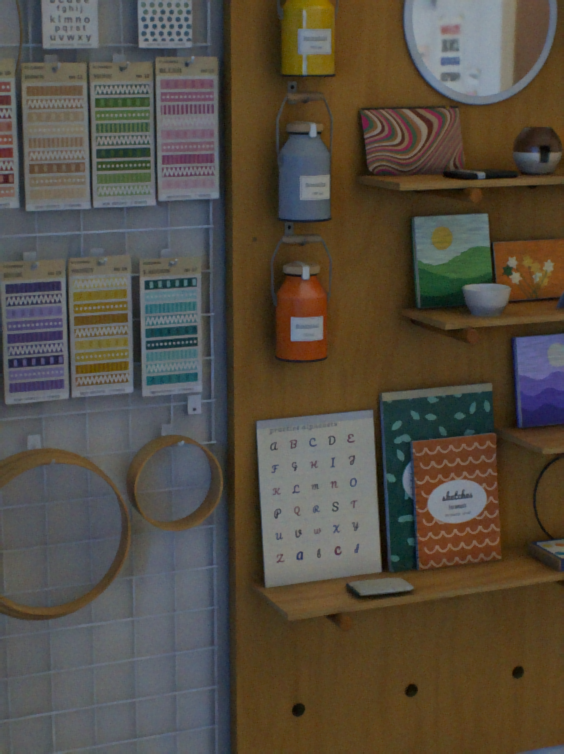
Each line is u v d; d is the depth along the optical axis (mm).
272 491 2835
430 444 2924
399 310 2890
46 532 2757
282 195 2693
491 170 2754
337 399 2876
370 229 2838
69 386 2739
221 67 2735
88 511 2781
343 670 2988
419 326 2884
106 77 2626
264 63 2704
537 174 2791
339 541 2888
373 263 2852
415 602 3019
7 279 2620
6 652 2772
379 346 2888
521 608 3114
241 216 2740
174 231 2759
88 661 2849
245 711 2925
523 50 2878
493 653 3109
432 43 2807
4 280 2619
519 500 3065
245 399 2808
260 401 2819
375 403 2907
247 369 2798
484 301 2767
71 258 2661
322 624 2952
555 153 2775
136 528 2836
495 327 2973
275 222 2766
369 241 2841
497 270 2920
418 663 3048
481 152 2893
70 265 2662
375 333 2880
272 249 2774
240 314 2774
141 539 2843
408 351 2913
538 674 3159
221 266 2804
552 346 3004
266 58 2704
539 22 2880
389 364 2903
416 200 2861
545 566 2953
